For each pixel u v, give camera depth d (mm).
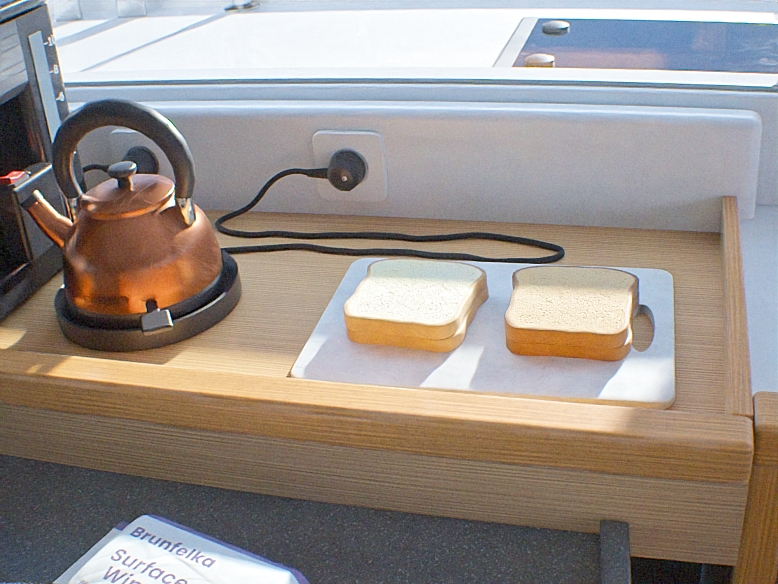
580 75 1009
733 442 612
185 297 856
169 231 845
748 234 918
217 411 708
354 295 835
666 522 661
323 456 713
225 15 2018
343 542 694
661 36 1533
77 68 1754
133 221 835
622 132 938
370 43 1714
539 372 757
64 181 864
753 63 1382
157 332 801
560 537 680
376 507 724
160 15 2091
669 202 959
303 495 738
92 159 1116
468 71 1047
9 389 759
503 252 957
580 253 943
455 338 791
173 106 1066
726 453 612
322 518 718
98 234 835
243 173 1072
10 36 875
